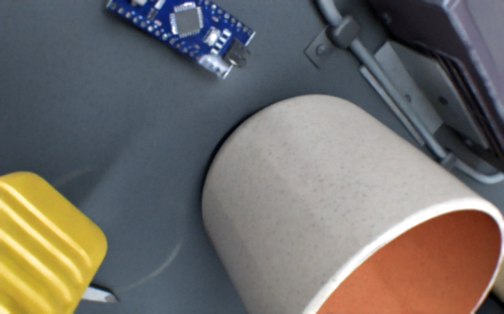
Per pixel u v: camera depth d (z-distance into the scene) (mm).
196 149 165
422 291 162
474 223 139
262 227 126
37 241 53
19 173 67
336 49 167
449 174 123
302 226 115
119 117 148
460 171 234
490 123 157
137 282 185
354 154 125
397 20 152
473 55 127
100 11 129
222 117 163
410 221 101
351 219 107
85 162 150
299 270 109
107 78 140
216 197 151
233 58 139
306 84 169
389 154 124
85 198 157
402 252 176
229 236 140
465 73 139
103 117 145
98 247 67
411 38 156
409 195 108
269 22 152
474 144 206
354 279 184
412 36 154
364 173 118
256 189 134
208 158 169
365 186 114
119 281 181
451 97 166
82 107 141
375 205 108
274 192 128
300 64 164
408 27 149
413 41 152
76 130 144
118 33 134
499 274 185
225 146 156
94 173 154
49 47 128
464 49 127
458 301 149
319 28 160
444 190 110
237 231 136
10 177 63
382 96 184
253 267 126
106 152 152
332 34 157
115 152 153
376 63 170
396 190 110
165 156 161
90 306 181
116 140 151
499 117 149
